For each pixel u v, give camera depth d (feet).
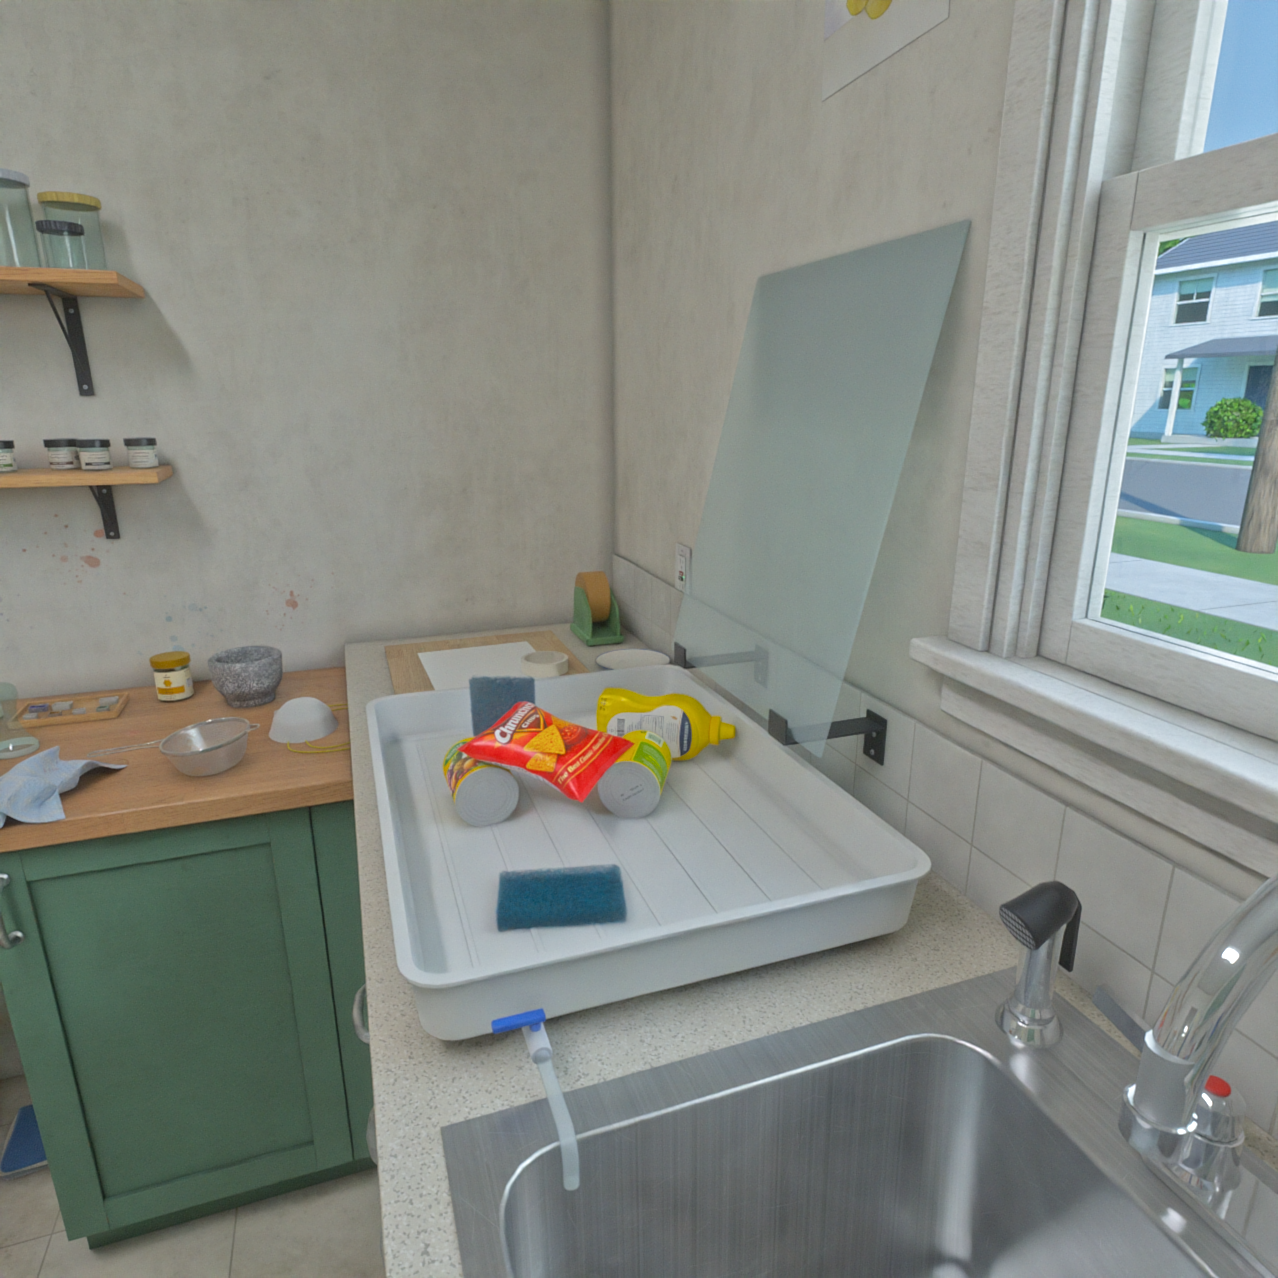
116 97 4.765
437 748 4.003
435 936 2.612
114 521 5.298
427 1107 2.090
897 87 2.928
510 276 5.727
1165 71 2.263
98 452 4.858
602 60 5.564
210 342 5.236
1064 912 2.188
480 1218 1.801
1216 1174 1.810
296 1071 4.718
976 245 2.652
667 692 4.526
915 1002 2.438
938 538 2.957
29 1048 4.159
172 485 5.374
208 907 4.301
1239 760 1.946
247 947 4.428
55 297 4.913
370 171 5.283
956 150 2.693
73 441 4.924
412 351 5.643
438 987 2.084
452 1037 2.187
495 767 3.235
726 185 4.189
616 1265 2.127
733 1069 2.197
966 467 2.736
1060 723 2.334
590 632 5.879
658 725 3.762
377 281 5.461
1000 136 2.518
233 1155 4.724
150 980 4.300
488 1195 1.852
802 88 3.477
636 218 5.387
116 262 4.967
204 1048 4.497
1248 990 1.091
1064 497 2.560
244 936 4.407
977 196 2.628
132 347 5.105
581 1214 2.049
